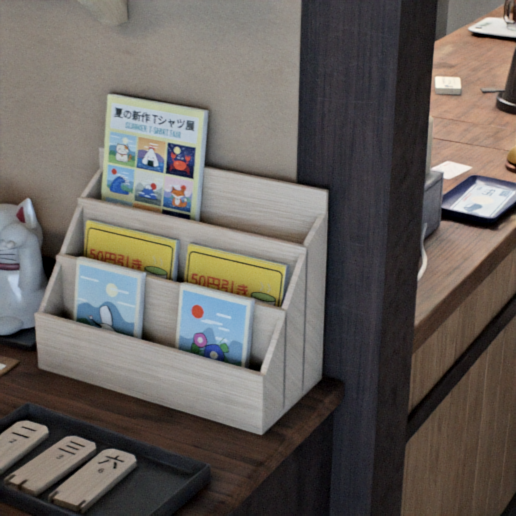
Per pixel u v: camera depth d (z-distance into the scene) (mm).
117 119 1634
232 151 1597
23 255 1658
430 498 2130
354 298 1579
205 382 1520
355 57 1457
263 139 1567
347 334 1604
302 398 1589
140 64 1618
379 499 1720
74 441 1463
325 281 1591
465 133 2526
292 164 1559
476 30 3299
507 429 2520
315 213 1540
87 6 1539
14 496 1356
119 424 1526
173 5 1561
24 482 1390
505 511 2639
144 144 1622
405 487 1996
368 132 1484
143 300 1583
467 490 2338
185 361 1523
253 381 1482
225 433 1509
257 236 1534
